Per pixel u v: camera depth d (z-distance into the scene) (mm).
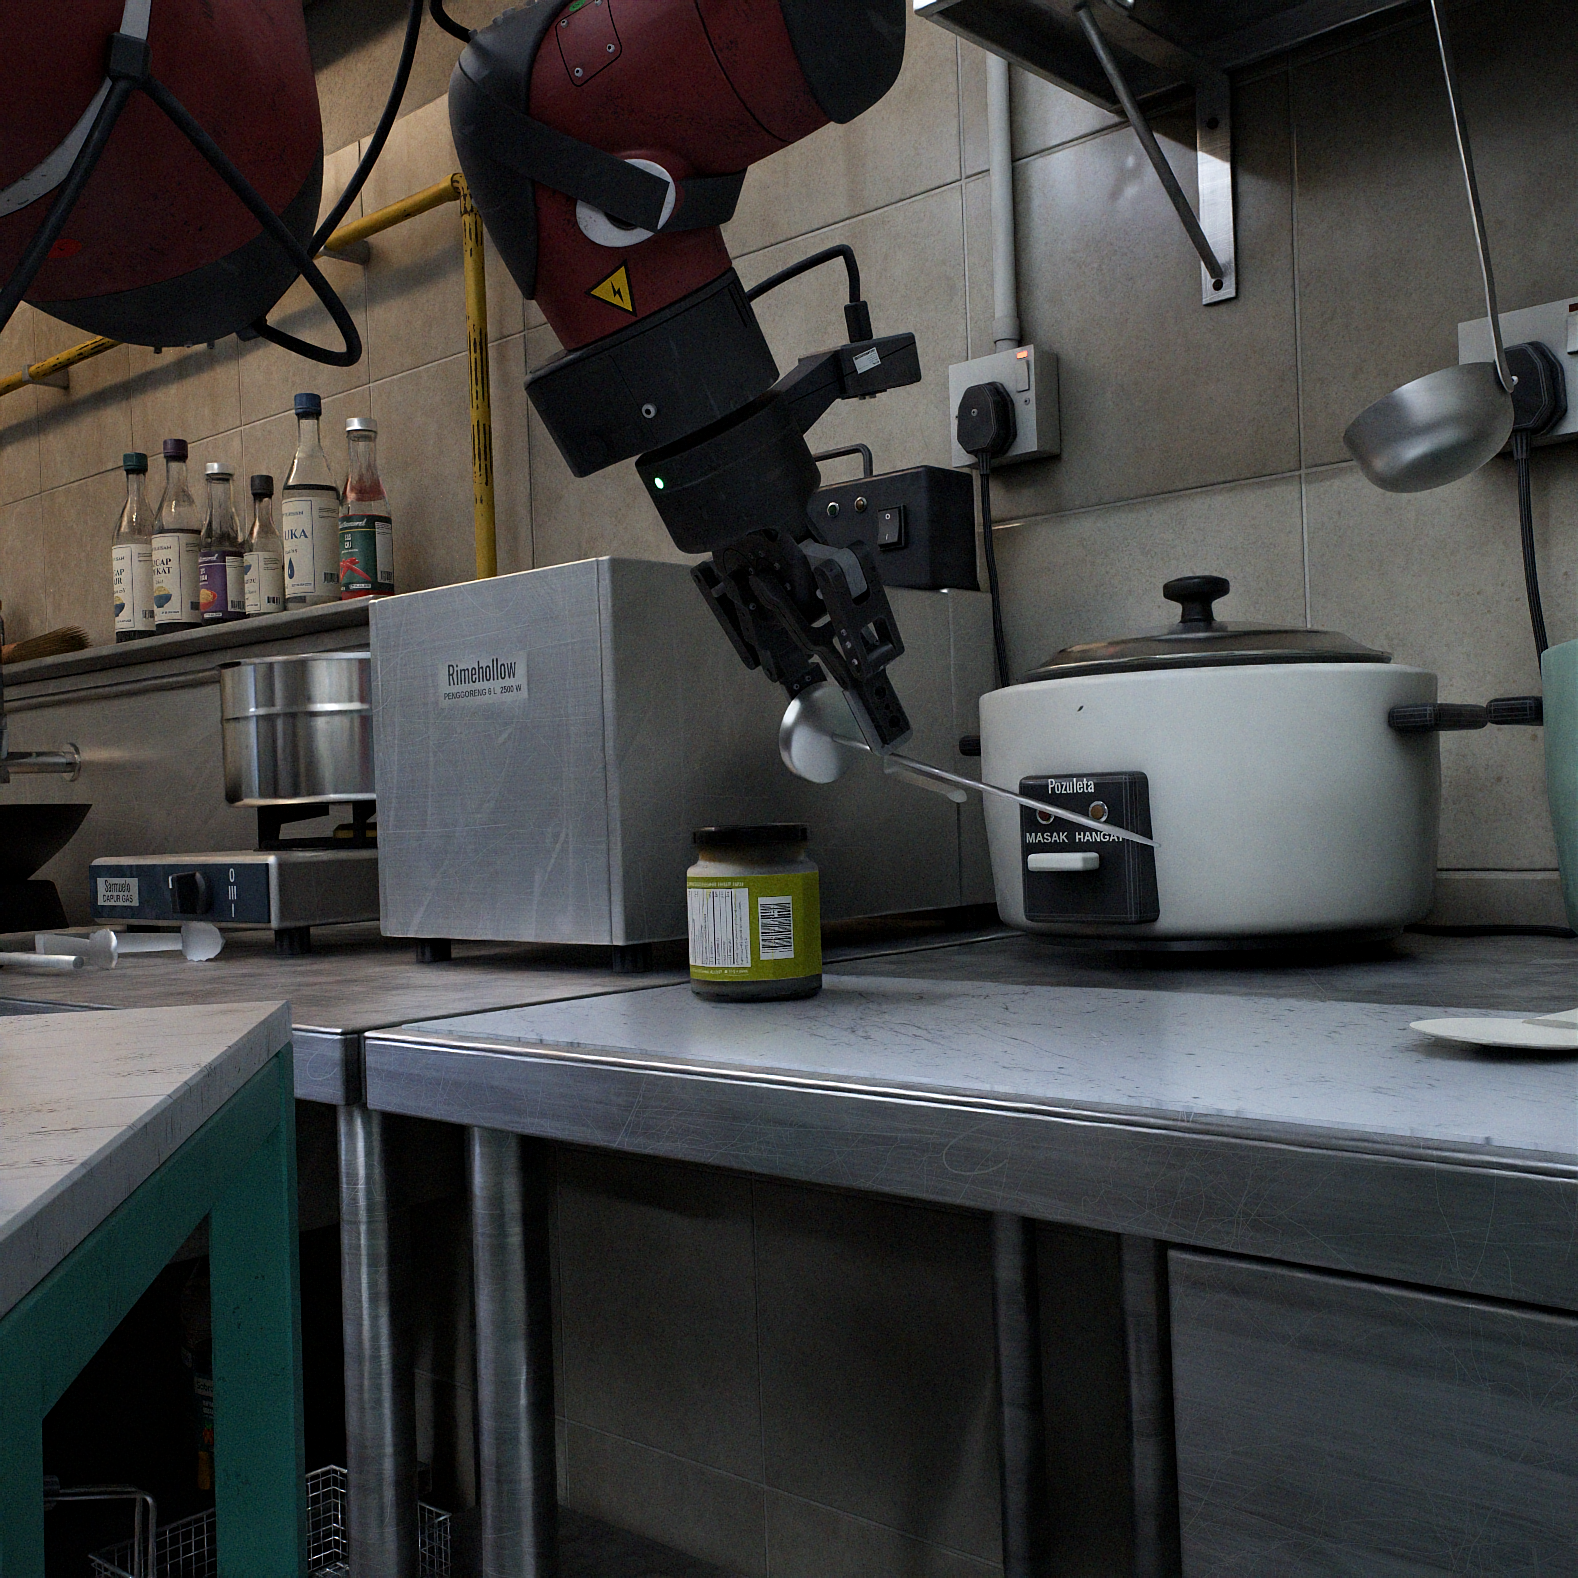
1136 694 980
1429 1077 599
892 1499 1568
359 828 1495
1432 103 1209
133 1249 405
